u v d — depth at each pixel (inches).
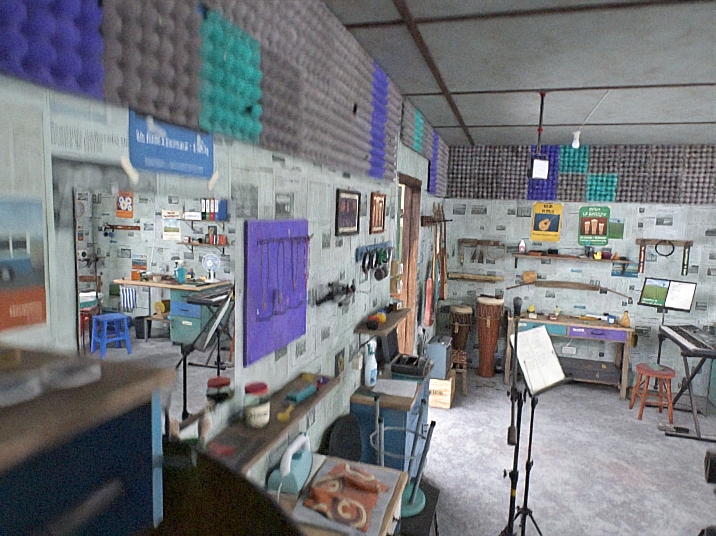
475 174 215.81
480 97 127.67
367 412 103.08
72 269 35.28
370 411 102.86
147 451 24.23
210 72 47.14
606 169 199.63
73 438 25.62
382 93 107.77
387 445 102.49
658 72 100.82
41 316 33.22
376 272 112.74
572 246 207.93
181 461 24.03
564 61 95.94
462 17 75.60
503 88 117.85
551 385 96.83
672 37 81.47
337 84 80.44
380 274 112.51
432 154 178.55
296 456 70.74
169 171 44.48
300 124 68.83
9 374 22.79
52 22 30.57
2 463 16.18
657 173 194.53
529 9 72.52
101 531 25.69
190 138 47.03
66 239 34.63
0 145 29.79
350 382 103.29
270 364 66.73
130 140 39.73
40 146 32.33
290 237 68.84
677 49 87.03
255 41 55.25
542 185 208.59
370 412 102.88
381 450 84.83
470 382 206.41
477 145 213.96
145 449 24.26
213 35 47.92
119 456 24.80
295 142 65.72
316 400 66.25
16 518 27.51
